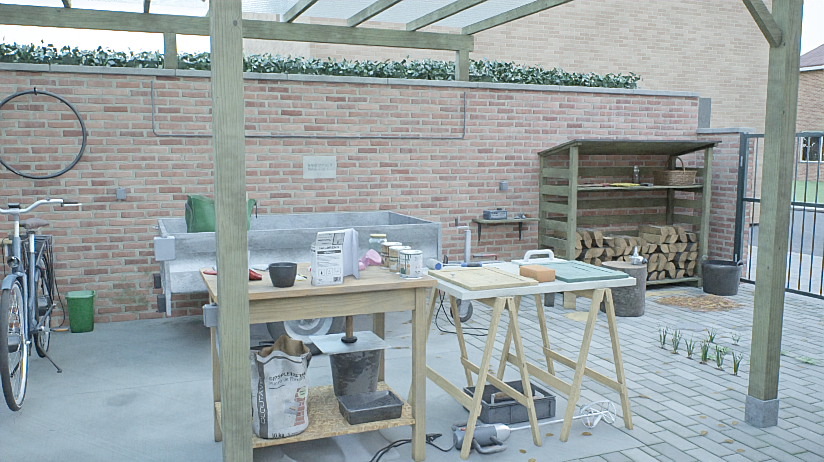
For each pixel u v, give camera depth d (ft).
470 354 15.706
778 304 11.377
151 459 10.316
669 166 24.783
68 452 10.531
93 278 18.273
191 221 16.710
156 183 18.591
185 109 18.648
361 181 20.707
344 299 9.600
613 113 23.744
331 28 20.069
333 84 20.060
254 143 19.420
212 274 9.761
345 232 10.131
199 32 18.760
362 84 20.380
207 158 19.013
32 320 13.858
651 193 24.739
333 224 19.567
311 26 19.851
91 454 10.469
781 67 10.924
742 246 23.568
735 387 13.529
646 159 24.484
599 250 22.124
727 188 23.985
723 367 14.792
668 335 17.381
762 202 11.368
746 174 23.276
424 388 10.172
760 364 11.529
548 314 19.561
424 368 10.136
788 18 10.776
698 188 23.595
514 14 18.987
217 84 7.761
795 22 10.837
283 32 19.581
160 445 10.809
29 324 13.018
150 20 18.278
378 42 20.631
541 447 10.788
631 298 19.190
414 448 10.265
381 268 10.870
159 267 18.854
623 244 22.440
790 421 11.828
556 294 22.302
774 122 11.089
